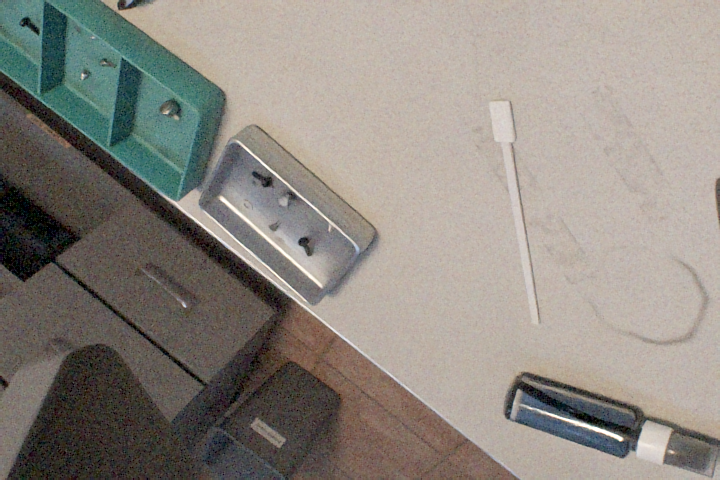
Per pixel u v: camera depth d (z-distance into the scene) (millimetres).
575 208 440
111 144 590
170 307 1825
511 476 1980
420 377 596
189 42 523
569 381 518
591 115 404
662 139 391
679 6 352
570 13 379
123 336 1747
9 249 2176
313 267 581
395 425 2116
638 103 387
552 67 400
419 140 470
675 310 444
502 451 595
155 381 1715
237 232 583
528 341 516
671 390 478
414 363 590
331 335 2038
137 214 1933
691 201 402
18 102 2073
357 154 502
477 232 487
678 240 418
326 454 2389
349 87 475
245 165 557
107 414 73
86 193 2066
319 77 482
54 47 576
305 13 461
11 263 2194
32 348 1663
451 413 601
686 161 391
